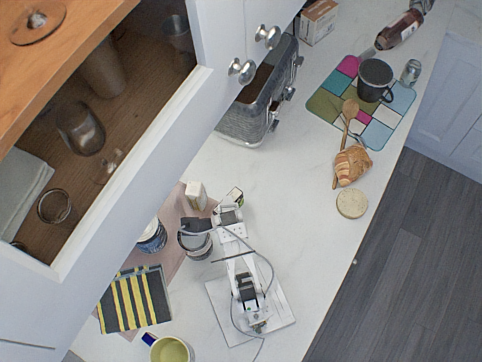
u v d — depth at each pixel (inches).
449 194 80.52
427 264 74.50
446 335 68.40
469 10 55.01
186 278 39.42
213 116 24.93
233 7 20.14
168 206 42.69
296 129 46.27
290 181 43.55
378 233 77.61
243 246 29.38
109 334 37.09
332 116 46.78
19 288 14.06
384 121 46.34
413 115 46.76
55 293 16.66
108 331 36.88
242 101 39.14
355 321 70.63
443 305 70.89
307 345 36.34
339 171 42.00
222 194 43.14
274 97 42.06
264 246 40.61
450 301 71.12
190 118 21.76
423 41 51.95
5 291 13.29
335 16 50.26
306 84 48.97
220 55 21.49
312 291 38.53
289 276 39.24
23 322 15.06
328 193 42.83
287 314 37.01
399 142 45.22
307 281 38.97
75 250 17.22
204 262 40.07
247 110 39.10
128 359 36.05
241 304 28.42
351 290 73.12
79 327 20.45
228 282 38.48
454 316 69.83
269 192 43.08
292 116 47.04
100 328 37.10
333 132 45.98
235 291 28.65
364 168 41.51
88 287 19.34
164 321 37.48
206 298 38.54
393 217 78.89
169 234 41.33
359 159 40.93
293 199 42.67
